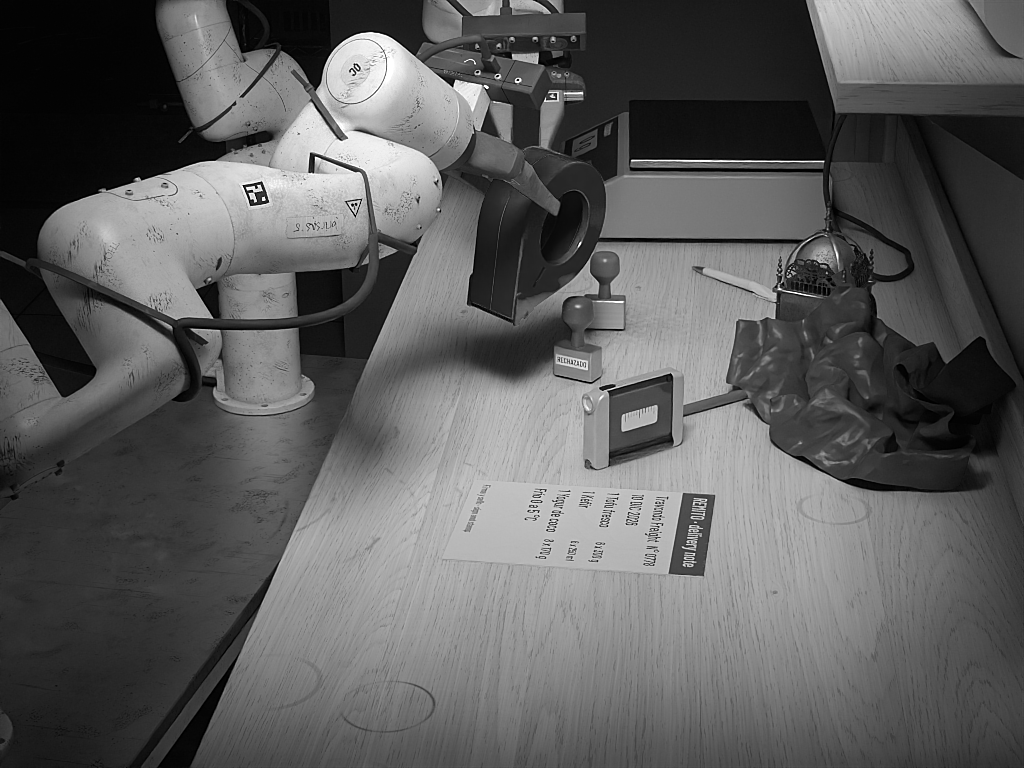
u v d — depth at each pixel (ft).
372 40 4.762
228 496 6.784
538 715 4.243
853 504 5.220
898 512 5.171
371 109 4.734
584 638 4.557
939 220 6.891
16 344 4.070
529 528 5.094
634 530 5.077
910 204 7.783
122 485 6.878
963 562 4.899
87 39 17.523
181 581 6.195
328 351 14.560
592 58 12.663
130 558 6.348
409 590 4.787
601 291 6.444
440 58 5.304
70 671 5.676
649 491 5.299
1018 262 5.601
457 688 4.352
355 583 4.824
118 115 17.774
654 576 4.844
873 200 7.869
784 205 7.249
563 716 4.238
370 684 4.371
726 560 4.921
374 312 13.661
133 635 5.872
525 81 5.162
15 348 4.063
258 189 4.398
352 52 4.774
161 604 6.053
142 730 5.374
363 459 5.525
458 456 5.539
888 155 9.025
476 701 4.299
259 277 7.294
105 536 6.501
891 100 3.450
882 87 3.443
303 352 14.546
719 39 12.462
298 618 4.660
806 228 7.280
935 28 3.857
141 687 5.588
